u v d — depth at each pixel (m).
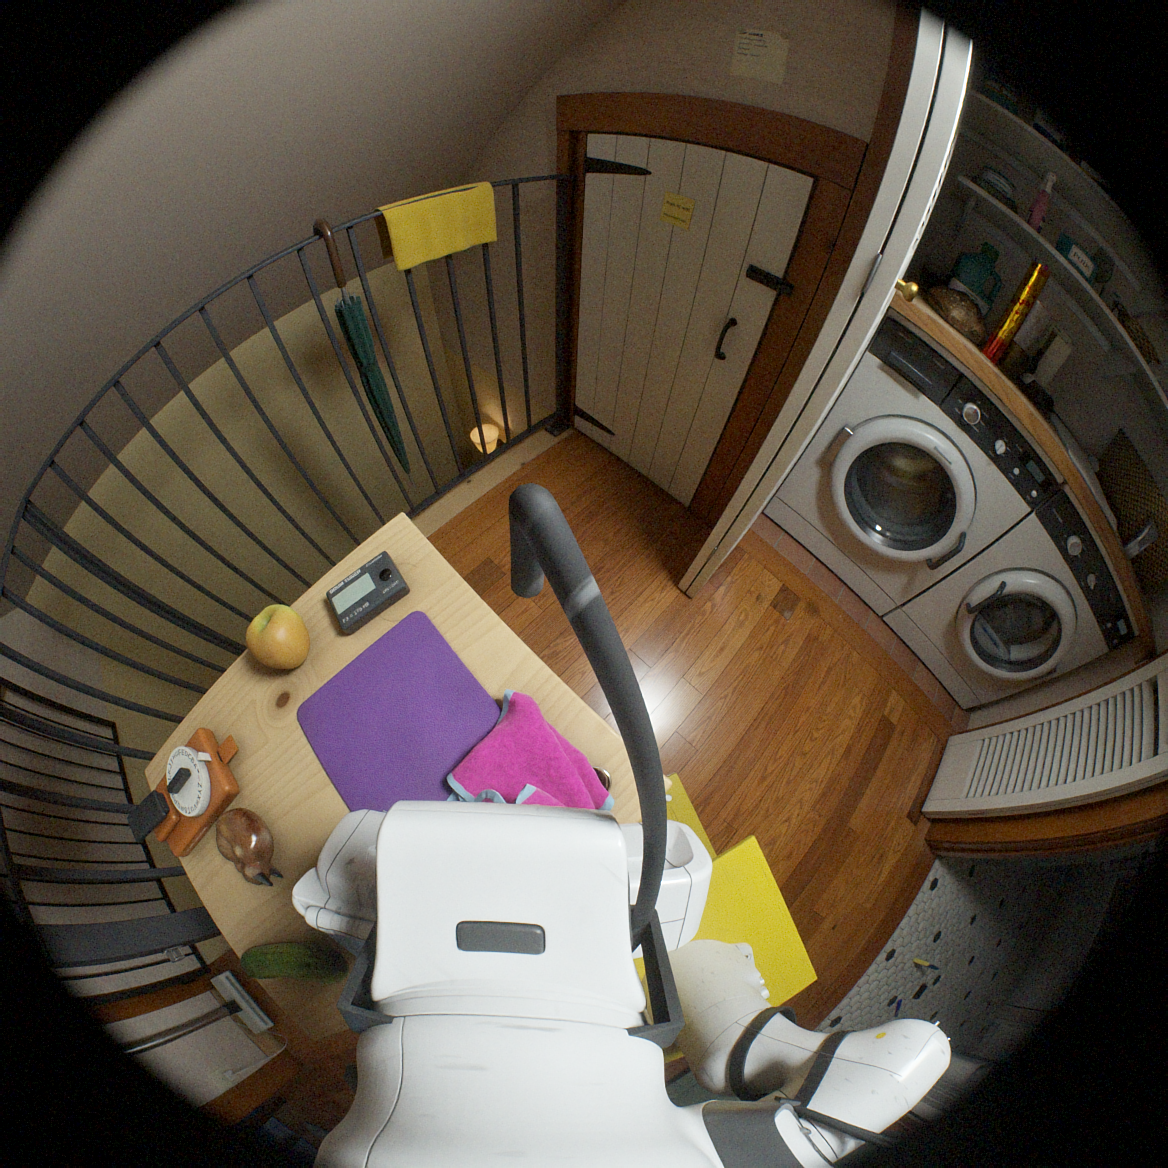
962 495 0.587
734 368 0.766
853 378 0.700
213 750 0.256
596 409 1.239
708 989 0.223
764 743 0.904
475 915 0.063
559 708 0.331
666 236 0.619
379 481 2.026
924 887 0.599
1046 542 0.430
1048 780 0.313
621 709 0.066
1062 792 0.238
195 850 0.206
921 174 0.120
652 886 0.084
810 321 0.551
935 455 0.604
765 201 0.421
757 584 1.131
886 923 0.566
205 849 0.212
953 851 0.564
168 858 0.584
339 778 0.282
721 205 0.484
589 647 0.061
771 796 0.832
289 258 0.682
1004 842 0.371
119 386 0.253
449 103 0.389
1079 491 0.276
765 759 0.883
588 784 0.278
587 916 0.066
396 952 0.054
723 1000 0.196
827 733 0.908
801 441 0.519
